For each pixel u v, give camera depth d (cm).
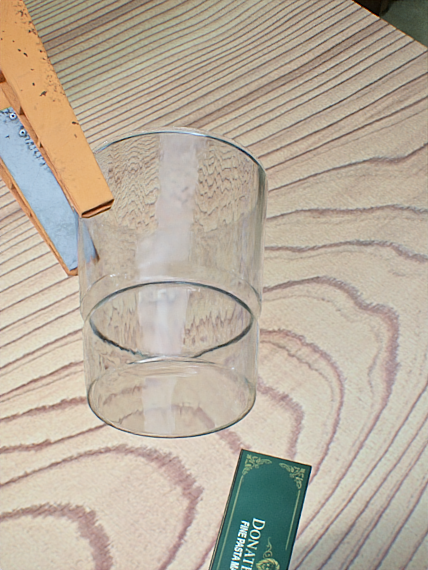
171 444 87.5
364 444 88.9
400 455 88.6
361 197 103.5
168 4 116.4
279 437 88.6
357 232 101.1
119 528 83.1
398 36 116.7
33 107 53.8
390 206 103.2
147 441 87.5
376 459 88.2
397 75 113.2
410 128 109.1
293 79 111.5
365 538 84.3
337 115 109.2
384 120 109.4
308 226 101.0
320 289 97.2
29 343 91.6
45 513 83.3
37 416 87.8
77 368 90.6
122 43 112.4
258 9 117.1
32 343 91.6
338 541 84.0
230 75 111.1
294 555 83.1
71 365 90.7
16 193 60.4
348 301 96.7
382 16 250.3
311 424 89.6
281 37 114.9
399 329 95.5
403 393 91.9
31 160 59.9
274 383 91.4
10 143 60.1
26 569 80.7
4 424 87.2
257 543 68.3
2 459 85.5
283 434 88.8
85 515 83.5
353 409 90.7
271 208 101.8
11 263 95.9
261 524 69.0
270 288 96.8
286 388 91.2
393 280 98.4
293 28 115.9
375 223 101.9
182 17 115.4
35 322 92.8
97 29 113.3
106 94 108.2
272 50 113.7
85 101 107.4
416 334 95.3
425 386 92.5
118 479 85.4
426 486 87.2
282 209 101.9
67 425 87.6
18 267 95.8
